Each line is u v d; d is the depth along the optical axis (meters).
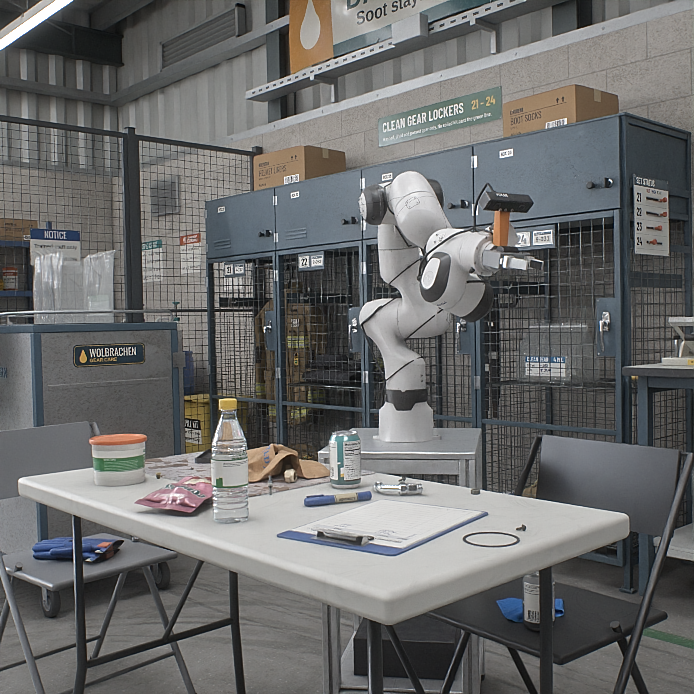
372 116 5.034
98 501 1.677
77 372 3.143
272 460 1.839
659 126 3.427
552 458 2.109
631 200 3.295
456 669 1.977
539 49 4.177
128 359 3.285
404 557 1.235
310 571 1.186
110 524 1.621
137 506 1.622
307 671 2.623
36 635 2.970
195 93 6.725
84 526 3.168
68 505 1.758
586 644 1.648
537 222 3.518
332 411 5.402
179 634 2.122
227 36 6.243
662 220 3.431
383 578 1.136
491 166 3.687
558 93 3.612
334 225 4.454
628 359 3.268
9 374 3.216
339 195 4.416
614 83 3.870
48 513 3.072
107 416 3.228
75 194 7.216
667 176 3.495
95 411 3.194
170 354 3.412
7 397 3.241
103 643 2.886
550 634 1.505
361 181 4.283
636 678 1.756
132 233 5.170
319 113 5.407
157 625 3.053
